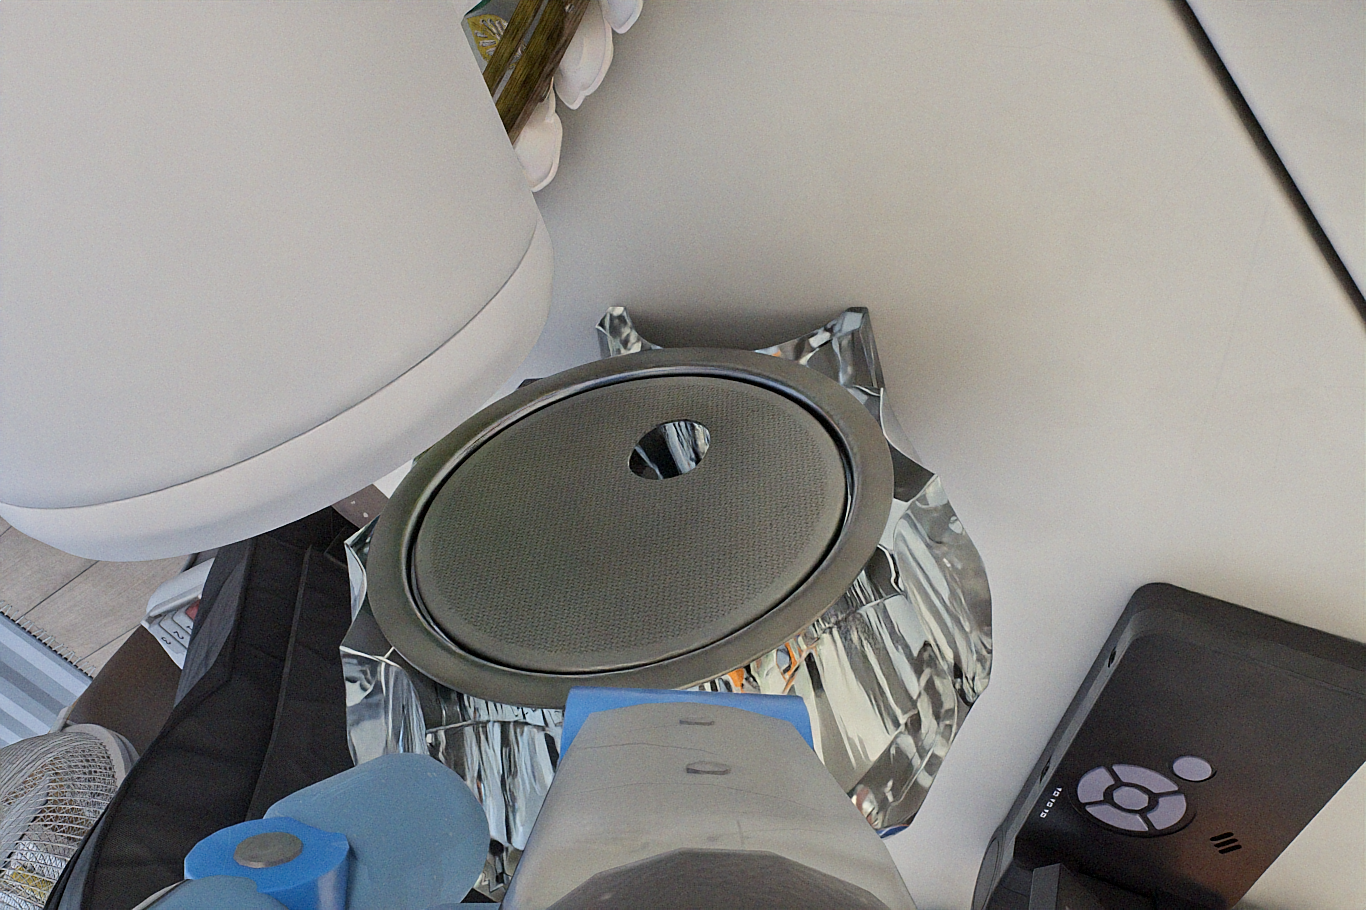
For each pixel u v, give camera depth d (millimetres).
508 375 111
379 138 94
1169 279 246
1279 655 286
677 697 87
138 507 99
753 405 249
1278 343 248
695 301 288
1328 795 302
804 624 197
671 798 50
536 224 117
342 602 702
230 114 86
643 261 285
